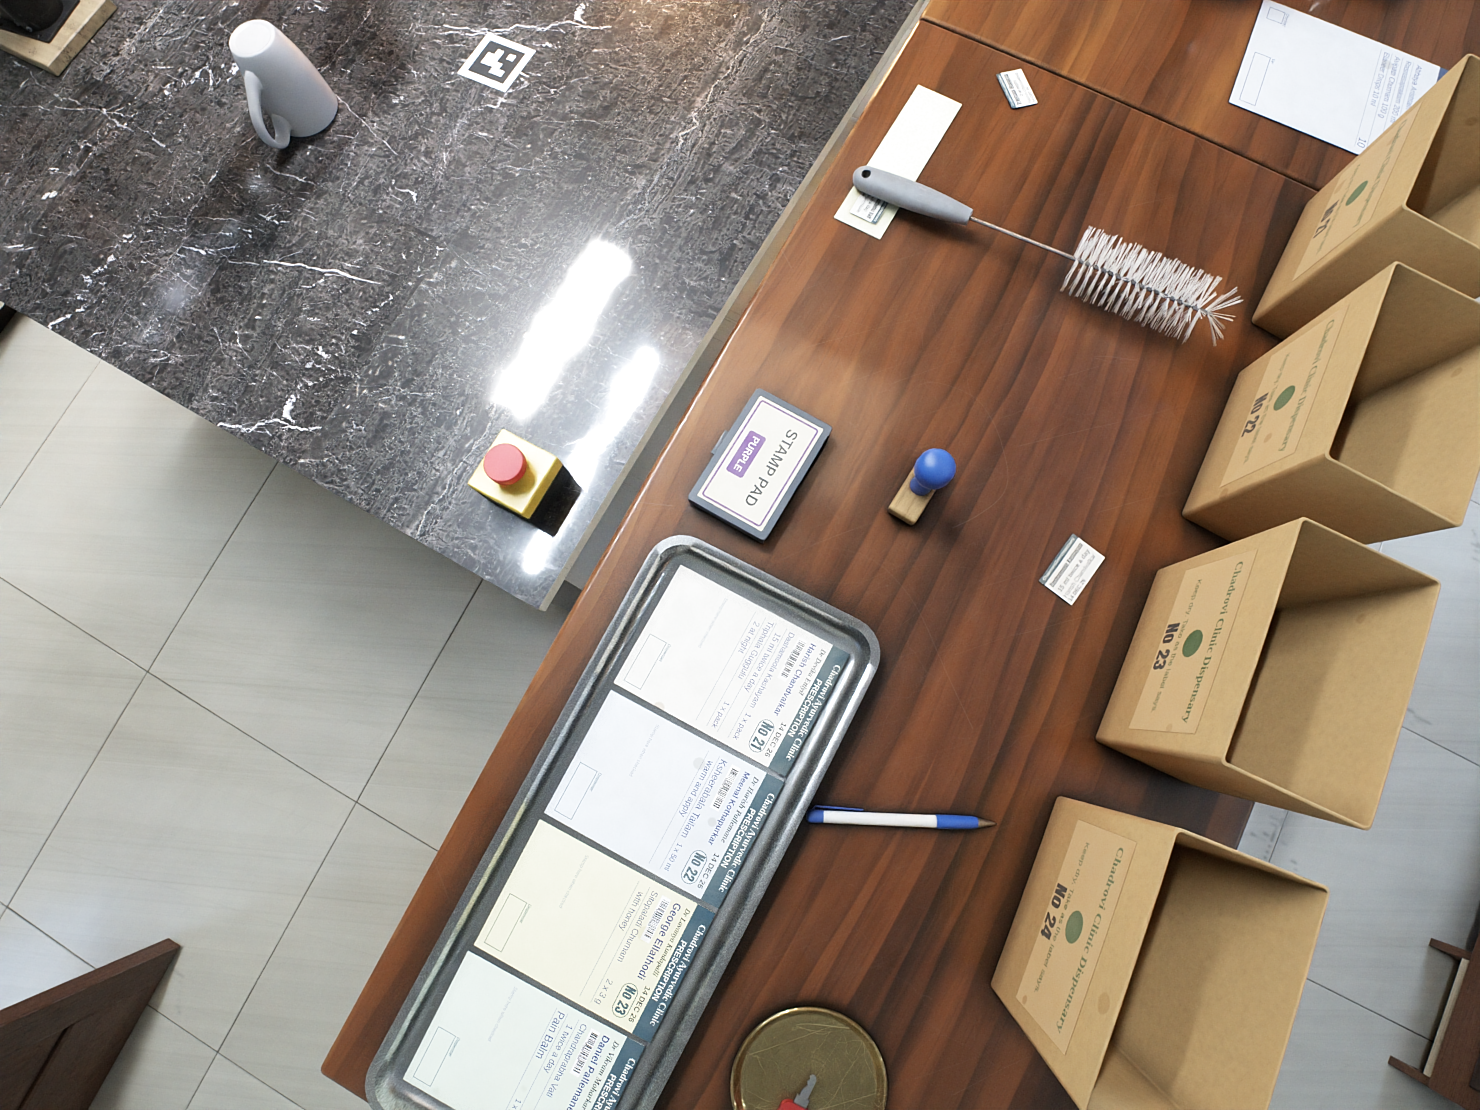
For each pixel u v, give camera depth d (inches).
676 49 31.77
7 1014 39.22
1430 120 17.03
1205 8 24.31
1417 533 15.63
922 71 23.82
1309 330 18.34
